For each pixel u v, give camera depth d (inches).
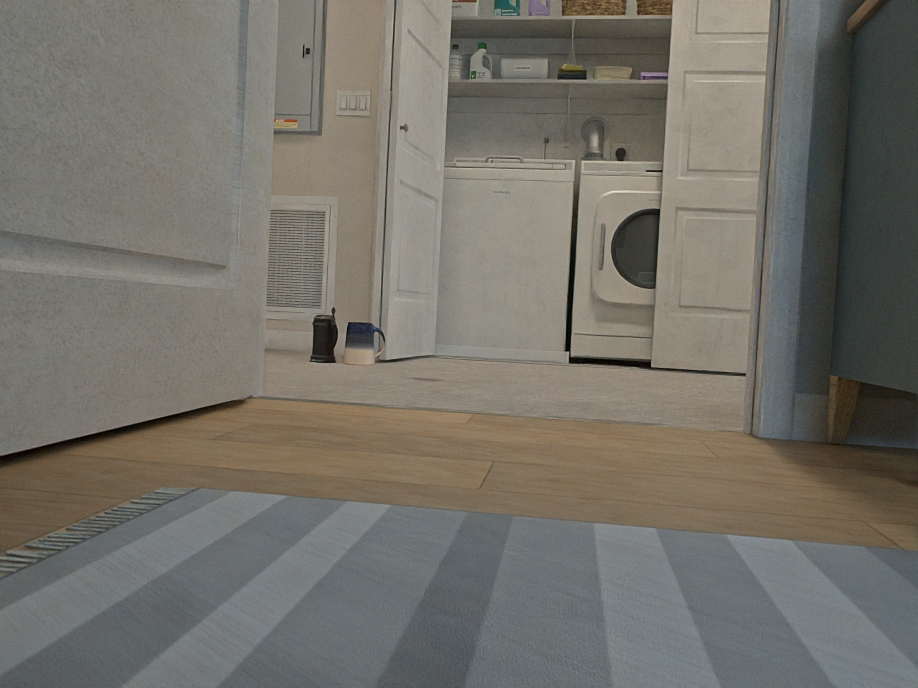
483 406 69.27
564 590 22.73
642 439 54.47
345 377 91.10
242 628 18.93
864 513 35.43
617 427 59.99
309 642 18.34
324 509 30.43
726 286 130.50
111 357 43.54
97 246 41.94
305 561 24.13
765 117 60.00
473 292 146.06
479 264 145.74
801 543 29.04
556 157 174.28
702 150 130.42
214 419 53.65
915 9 46.00
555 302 143.86
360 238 138.27
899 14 48.31
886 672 18.30
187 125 50.67
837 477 43.90
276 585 21.95
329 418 56.95
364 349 111.57
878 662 18.84
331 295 139.24
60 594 20.49
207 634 18.49
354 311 138.82
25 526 27.03
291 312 140.45
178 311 50.70
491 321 145.72
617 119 172.07
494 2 168.74
